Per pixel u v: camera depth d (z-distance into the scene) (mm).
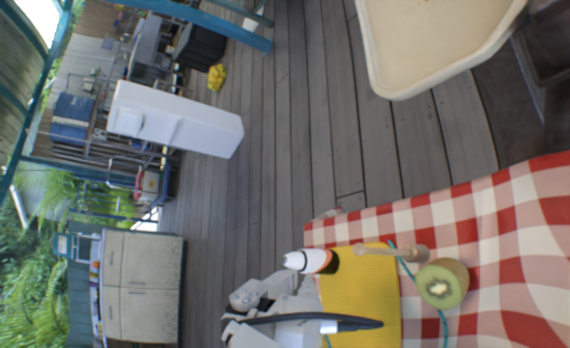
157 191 4185
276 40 2360
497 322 234
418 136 1189
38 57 4077
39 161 3693
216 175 2930
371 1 451
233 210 2479
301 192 1755
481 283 262
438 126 1121
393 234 366
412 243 343
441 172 1084
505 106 619
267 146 2188
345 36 1665
